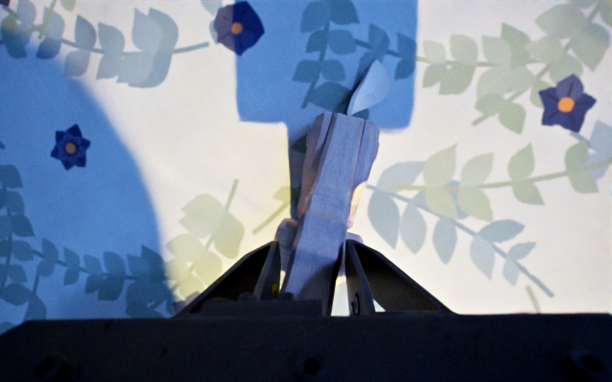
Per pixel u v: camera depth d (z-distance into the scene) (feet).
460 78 0.616
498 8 0.601
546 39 0.595
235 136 0.674
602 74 0.588
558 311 0.621
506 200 0.620
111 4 0.688
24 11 0.712
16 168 0.738
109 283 0.728
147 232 0.710
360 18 0.631
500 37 0.604
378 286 0.346
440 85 0.621
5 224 0.750
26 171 0.735
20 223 0.745
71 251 0.734
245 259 0.329
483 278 0.634
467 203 0.629
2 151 0.739
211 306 0.172
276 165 0.668
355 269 0.294
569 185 0.606
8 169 0.740
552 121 0.602
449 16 0.612
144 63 0.687
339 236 0.368
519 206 0.618
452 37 0.613
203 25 0.667
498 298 0.633
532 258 0.621
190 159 0.688
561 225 0.611
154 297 0.718
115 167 0.709
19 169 0.737
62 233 0.734
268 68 0.657
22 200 0.741
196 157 0.687
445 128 0.625
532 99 0.604
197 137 0.684
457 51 0.614
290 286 0.329
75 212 0.727
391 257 0.652
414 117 0.630
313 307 0.170
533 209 0.615
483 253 0.631
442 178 0.631
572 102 0.596
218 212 0.688
